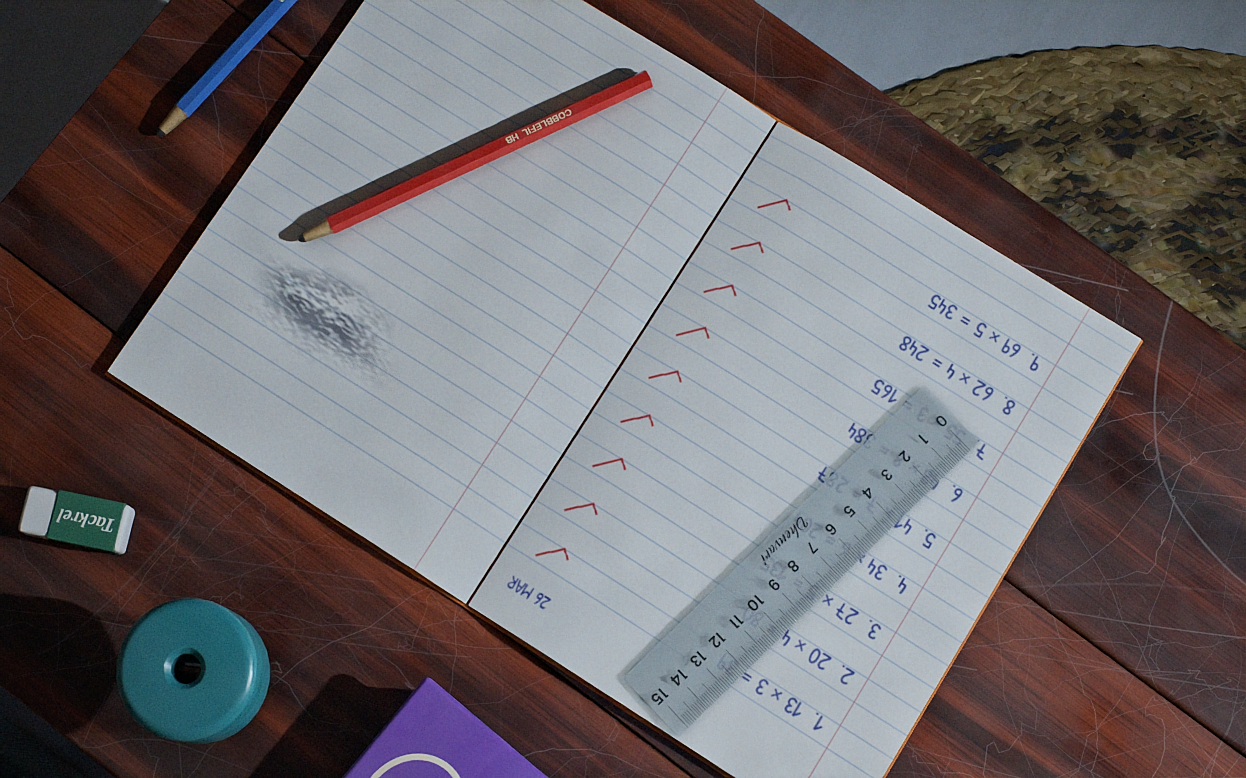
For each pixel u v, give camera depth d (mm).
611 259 793
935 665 764
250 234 795
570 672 766
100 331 791
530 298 789
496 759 739
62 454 782
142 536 776
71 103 1281
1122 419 788
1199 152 1275
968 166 808
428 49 810
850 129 810
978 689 767
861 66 1291
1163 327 796
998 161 1273
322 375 784
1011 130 1276
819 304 789
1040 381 785
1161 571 777
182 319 788
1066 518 780
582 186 799
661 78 808
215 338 787
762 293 790
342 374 784
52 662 766
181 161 805
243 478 780
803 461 778
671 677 758
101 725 762
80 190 802
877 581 770
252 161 804
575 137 803
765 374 783
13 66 1285
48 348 790
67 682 765
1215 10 1300
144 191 802
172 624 705
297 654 768
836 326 788
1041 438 781
